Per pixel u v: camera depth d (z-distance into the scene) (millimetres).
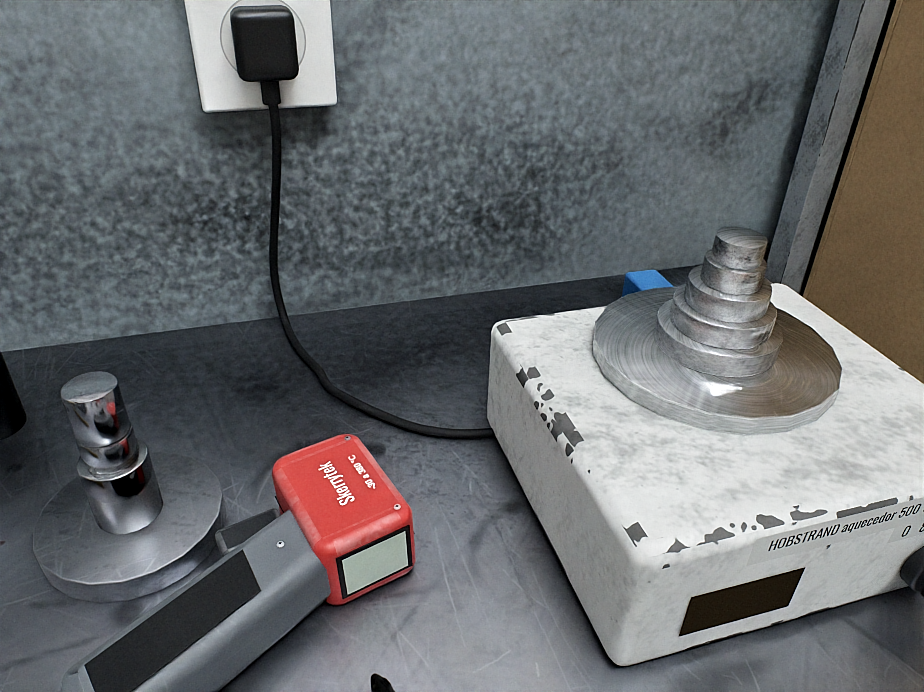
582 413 331
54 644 307
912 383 357
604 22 497
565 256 594
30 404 447
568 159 547
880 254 543
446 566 348
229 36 420
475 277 580
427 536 364
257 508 377
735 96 558
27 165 441
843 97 533
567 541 330
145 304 512
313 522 314
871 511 287
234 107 443
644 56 519
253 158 479
